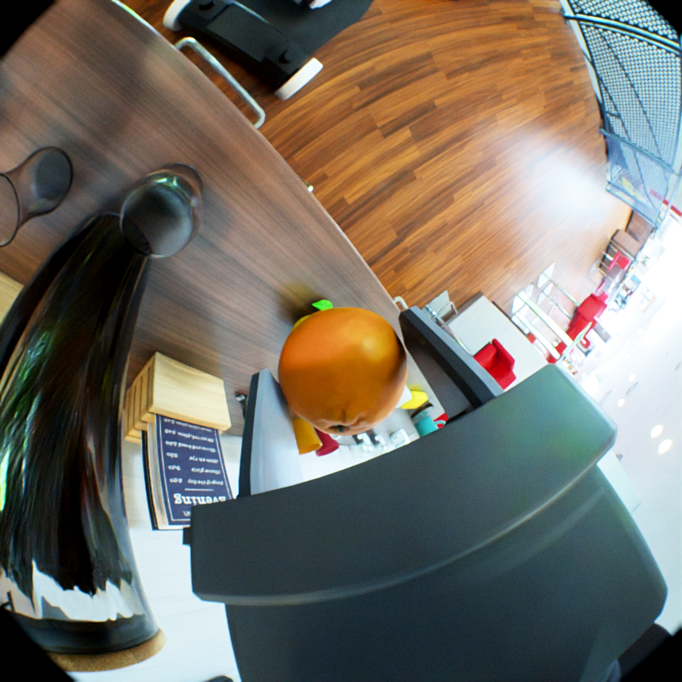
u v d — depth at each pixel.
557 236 2.393
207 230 0.208
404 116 0.906
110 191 0.129
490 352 1.690
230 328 0.307
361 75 0.697
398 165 1.108
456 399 0.068
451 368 0.068
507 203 1.620
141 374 0.270
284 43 0.403
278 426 0.087
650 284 4.469
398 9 0.442
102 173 0.114
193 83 0.105
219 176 0.177
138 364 0.268
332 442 0.839
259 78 0.581
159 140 0.127
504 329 2.126
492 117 1.009
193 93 0.112
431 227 1.515
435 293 2.074
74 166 0.091
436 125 0.985
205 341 0.301
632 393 2.783
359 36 0.542
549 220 2.056
